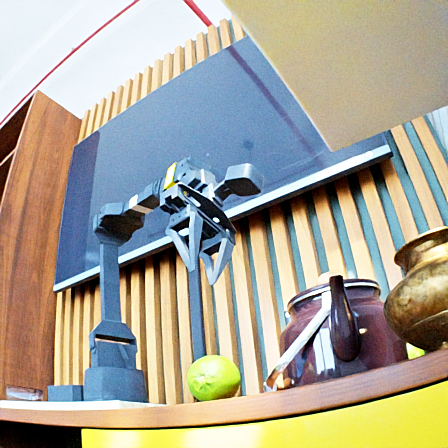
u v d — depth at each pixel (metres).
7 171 1.483
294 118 0.917
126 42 2.780
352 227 0.814
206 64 1.218
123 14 2.299
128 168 1.222
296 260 0.892
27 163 1.408
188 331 0.948
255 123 0.983
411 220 0.742
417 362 0.284
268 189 0.879
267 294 0.868
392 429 0.275
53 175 1.521
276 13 0.229
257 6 0.224
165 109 1.239
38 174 1.447
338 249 0.814
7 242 1.220
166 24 2.685
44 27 2.487
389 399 0.288
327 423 0.309
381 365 0.435
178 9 2.577
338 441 0.296
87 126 1.741
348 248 0.831
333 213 0.884
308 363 0.466
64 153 1.617
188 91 1.208
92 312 1.200
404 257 0.397
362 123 0.331
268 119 0.963
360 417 0.295
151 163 1.161
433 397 0.267
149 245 1.026
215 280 0.558
